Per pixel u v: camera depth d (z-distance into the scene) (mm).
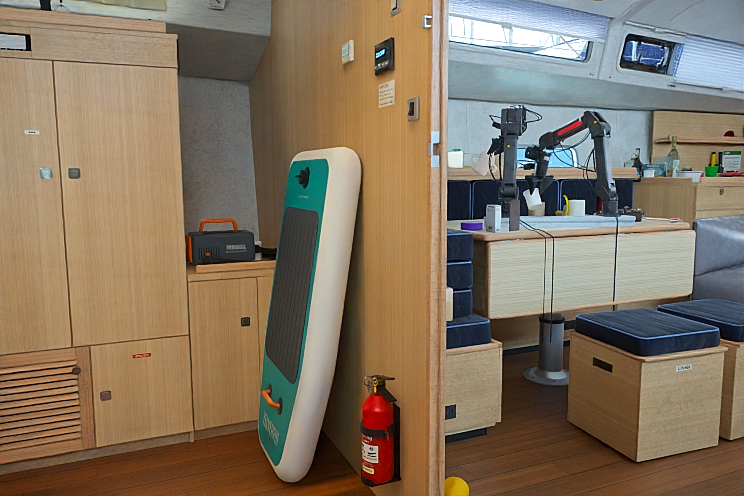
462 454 2032
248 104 3101
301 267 1812
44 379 1913
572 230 2361
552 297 2270
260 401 2084
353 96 1768
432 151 1335
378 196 1638
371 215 1691
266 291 2169
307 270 1756
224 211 2976
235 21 2547
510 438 2152
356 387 1877
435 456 1429
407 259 1494
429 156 1343
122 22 1885
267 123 2769
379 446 1545
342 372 1991
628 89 3829
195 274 2059
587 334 2148
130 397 2020
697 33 3769
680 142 4420
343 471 1920
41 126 1827
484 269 2349
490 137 3866
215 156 2977
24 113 1805
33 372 1901
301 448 1754
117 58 1889
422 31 1359
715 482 1838
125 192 1943
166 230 2008
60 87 1836
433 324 1386
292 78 2349
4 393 1866
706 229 3047
